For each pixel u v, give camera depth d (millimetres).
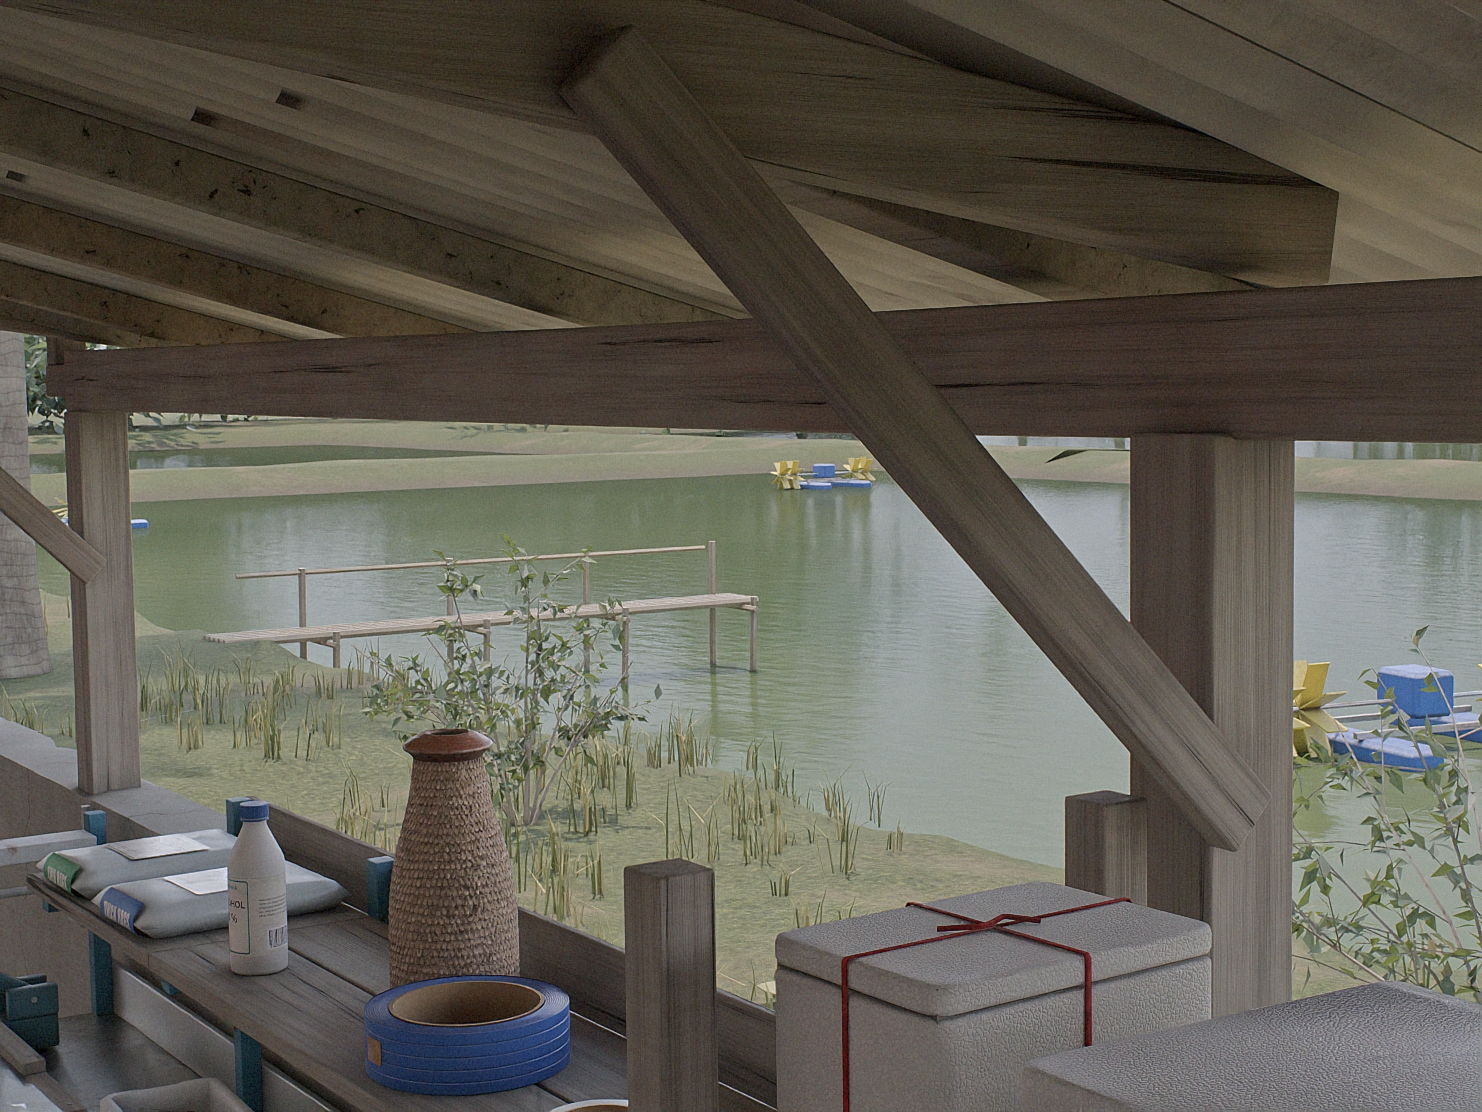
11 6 1171
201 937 2646
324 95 1979
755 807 9627
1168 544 1661
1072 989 1346
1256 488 1645
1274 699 1670
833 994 1356
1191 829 1658
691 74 1360
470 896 2257
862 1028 1334
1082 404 1761
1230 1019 1264
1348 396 1533
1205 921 1651
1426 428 1479
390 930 2292
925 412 1432
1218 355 1634
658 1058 1407
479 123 1976
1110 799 1626
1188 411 1663
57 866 2898
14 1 1158
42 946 4232
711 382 2215
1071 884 1641
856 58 1429
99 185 2710
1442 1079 1153
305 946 2594
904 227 1761
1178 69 1425
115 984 3744
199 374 3437
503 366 2589
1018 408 1826
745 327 2159
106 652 3973
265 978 2461
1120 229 1567
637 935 1420
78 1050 3552
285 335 3883
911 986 1295
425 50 1260
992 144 1497
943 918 1442
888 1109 1318
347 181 2398
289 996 2387
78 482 3940
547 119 1335
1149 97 1507
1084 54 1461
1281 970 1693
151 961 2570
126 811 3800
